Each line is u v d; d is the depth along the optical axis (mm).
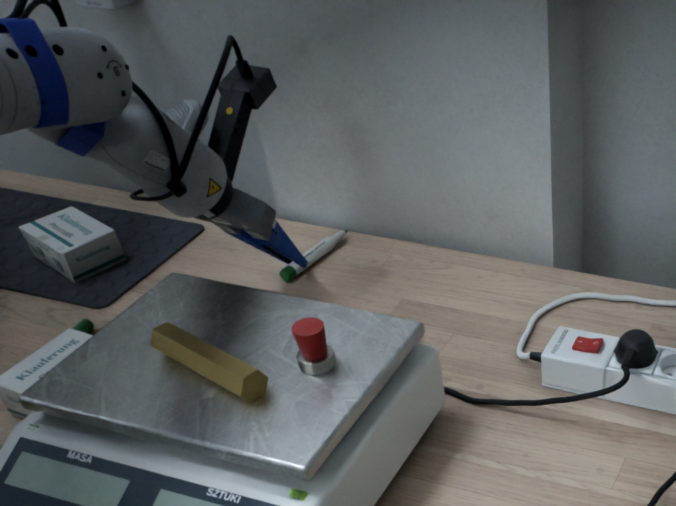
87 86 676
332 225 1172
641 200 1130
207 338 783
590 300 1023
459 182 1061
